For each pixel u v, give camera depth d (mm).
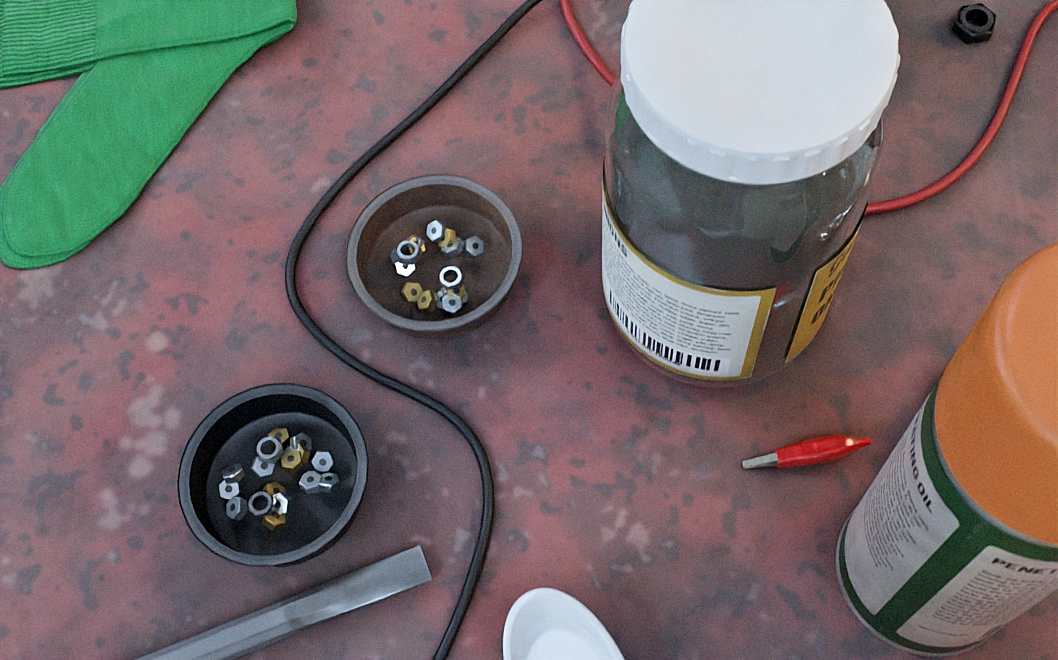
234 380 508
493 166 546
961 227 522
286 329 517
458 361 507
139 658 452
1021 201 526
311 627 459
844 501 474
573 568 468
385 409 499
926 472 339
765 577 463
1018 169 532
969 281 511
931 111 547
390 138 550
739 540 469
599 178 541
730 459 483
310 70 573
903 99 551
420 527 478
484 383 502
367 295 498
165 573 475
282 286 526
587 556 470
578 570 467
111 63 573
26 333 522
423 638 459
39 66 576
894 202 523
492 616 462
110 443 499
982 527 325
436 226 518
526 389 500
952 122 544
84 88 569
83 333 521
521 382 501
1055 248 292
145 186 551
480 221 529
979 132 541
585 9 581
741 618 457
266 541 475
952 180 527
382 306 514
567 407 496
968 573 355
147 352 515
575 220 532
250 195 546
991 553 334
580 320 512
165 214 544
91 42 577
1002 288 290
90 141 557
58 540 483
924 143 540
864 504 421
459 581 468
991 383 284
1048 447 274
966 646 437
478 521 477
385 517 480
